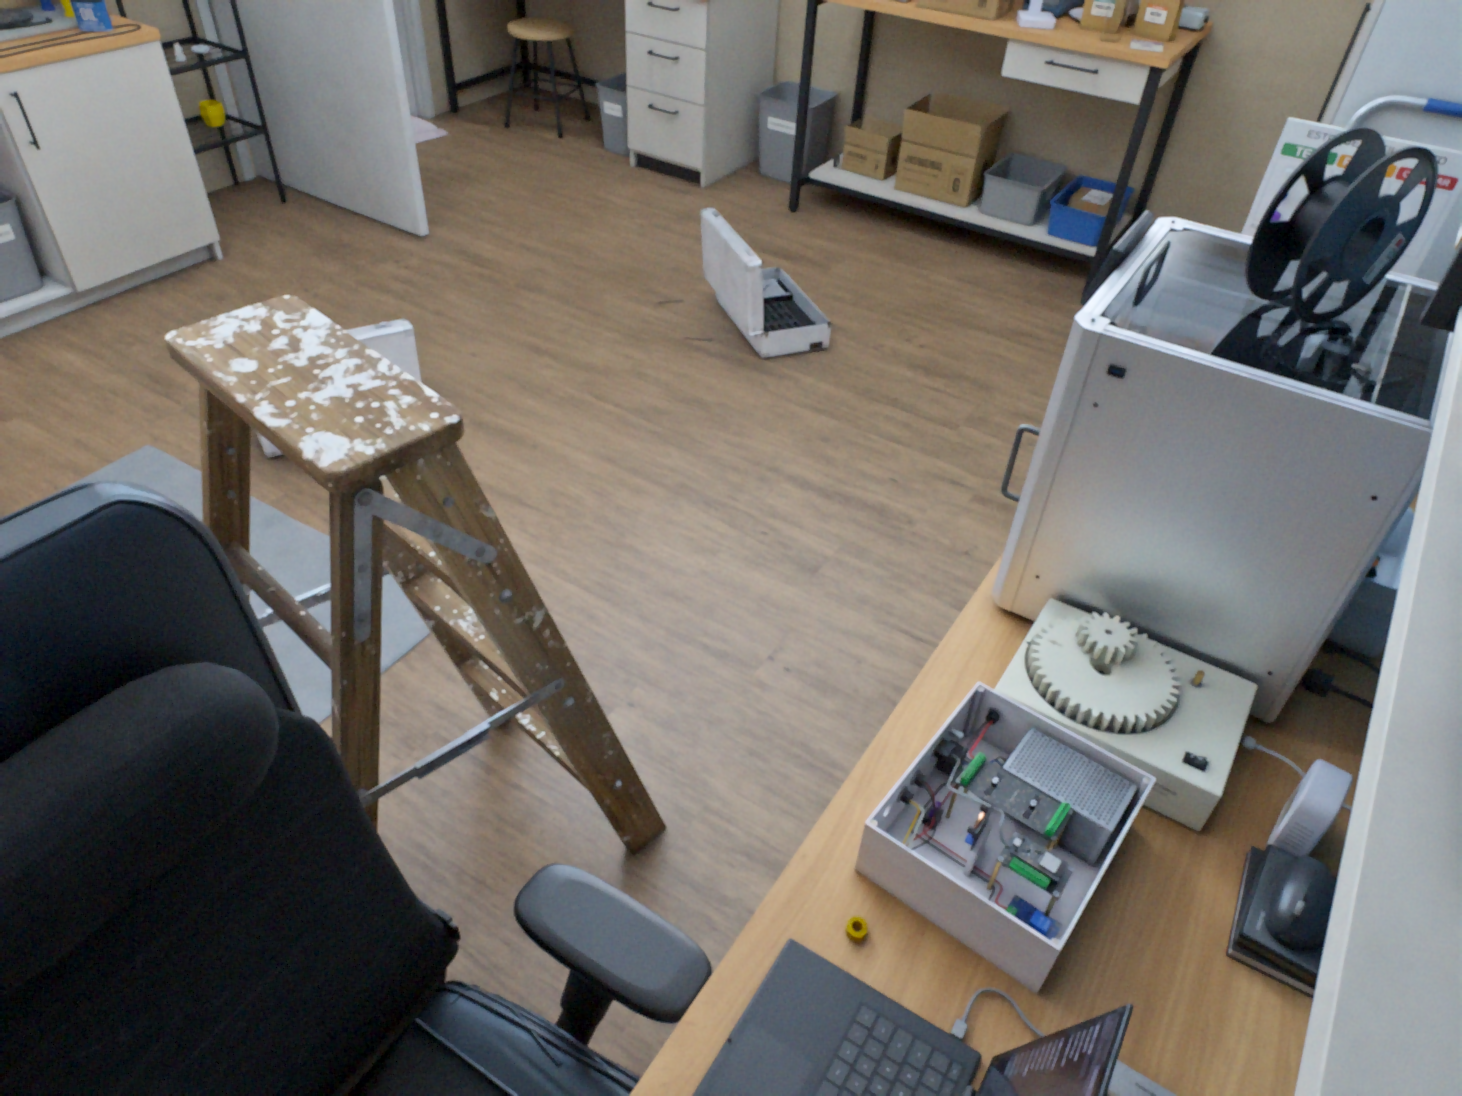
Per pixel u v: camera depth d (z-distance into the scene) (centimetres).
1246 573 120.9
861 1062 96.0
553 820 206.0
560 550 268.8
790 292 374.3
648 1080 95.2
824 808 211.1
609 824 205.9
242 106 426.0
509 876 196.2
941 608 258.5
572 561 265.7
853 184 433.0
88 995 82.4
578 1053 119.4
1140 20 350.1
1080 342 116.8
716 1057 96.3
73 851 69.1
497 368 336.3
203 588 83.2
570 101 543.1
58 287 343.3
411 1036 120.8
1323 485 110.5
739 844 203.7
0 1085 77.9
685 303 376.9
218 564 83.7
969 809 119.3
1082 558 132.5
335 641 123.5
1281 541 116.4
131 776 72.0
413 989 113.9
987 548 277.4
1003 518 287.7
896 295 389.5
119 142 337.3
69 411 306.4
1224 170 394.8
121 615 77.9
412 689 230.4
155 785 73.1
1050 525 132.5
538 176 462.7
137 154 343.5
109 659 78.5
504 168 468.0
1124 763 114.6
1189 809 117.3
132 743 72.7
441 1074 117.9
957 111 426.6
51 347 333.0
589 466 297.5
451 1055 119.4
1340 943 43.8
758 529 279.1
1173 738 119.8
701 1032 98.8
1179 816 118.7
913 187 426.0
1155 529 124.4
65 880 69.0
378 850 105.1
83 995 82.0
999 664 137.7
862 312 377.8
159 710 74.8
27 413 304.6
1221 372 109.9
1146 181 407.8
